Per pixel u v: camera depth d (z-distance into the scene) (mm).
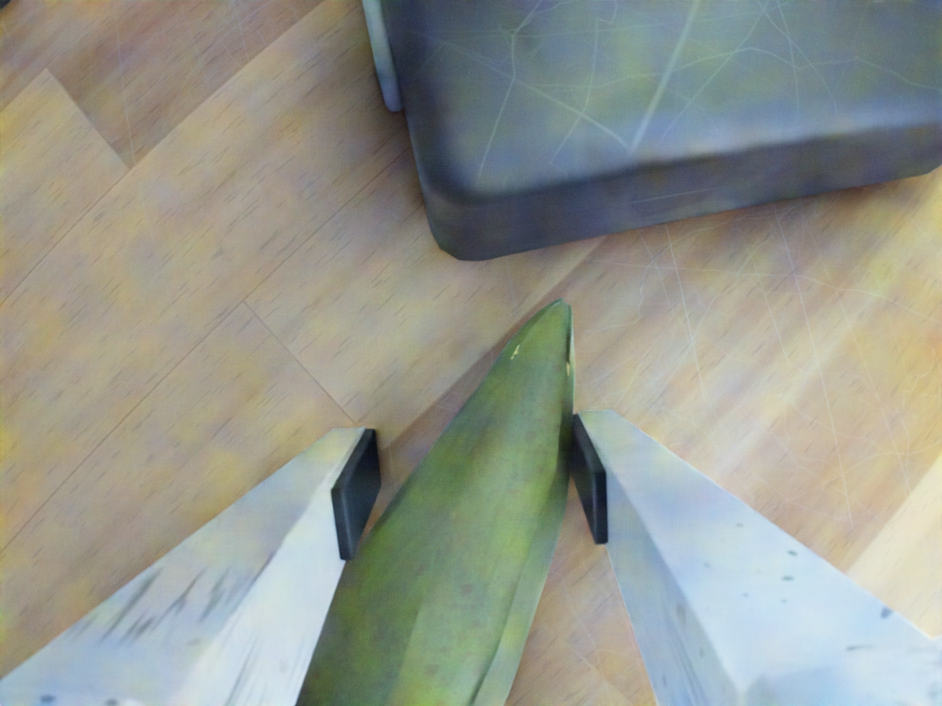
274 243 146
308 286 145
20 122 152
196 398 142
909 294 143
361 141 149
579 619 134
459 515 111
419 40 104
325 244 146
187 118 151
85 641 55
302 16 154
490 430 117
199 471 140
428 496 114
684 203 127
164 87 152
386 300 144
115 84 153
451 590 106
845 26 103
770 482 138
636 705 132
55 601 136
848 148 112
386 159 149
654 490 86
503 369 122
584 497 114
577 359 142
